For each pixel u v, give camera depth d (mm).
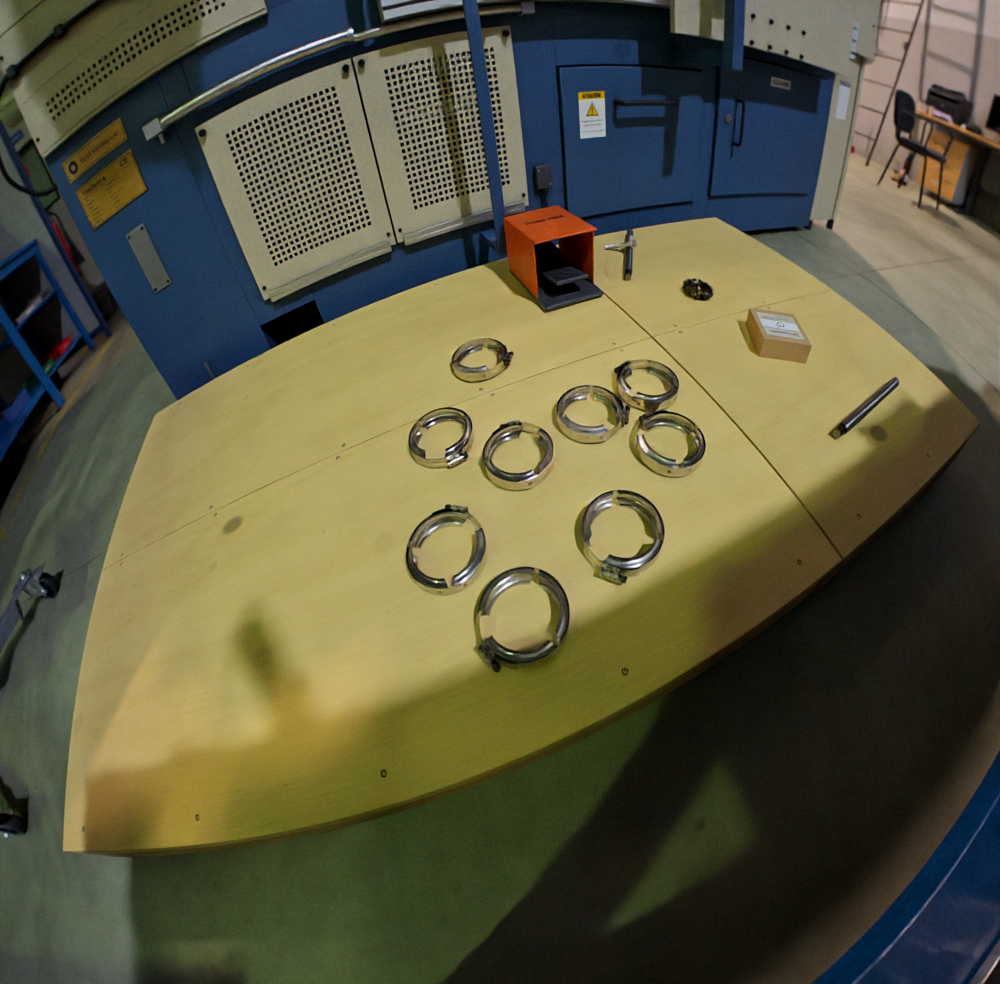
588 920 358
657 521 486
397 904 391
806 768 400
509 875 403
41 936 272
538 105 844
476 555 497
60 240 1614
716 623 421
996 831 139
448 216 976
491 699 416
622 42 755
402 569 526
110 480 1030
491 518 553
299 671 459
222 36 492
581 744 486
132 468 1035
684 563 471
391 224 953
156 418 915
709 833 389
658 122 929
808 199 1239
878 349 657
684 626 427
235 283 888
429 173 882
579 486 562
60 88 357
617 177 1029
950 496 558
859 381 607
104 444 1193
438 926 373
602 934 345
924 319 928
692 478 541
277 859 426
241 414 816
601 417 633
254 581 548
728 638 408
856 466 502
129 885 374
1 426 1273
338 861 426
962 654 396
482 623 469
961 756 316
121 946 308
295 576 543
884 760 366
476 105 877
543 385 697
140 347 1756
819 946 262
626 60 793
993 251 1434
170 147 598
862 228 1429
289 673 459
